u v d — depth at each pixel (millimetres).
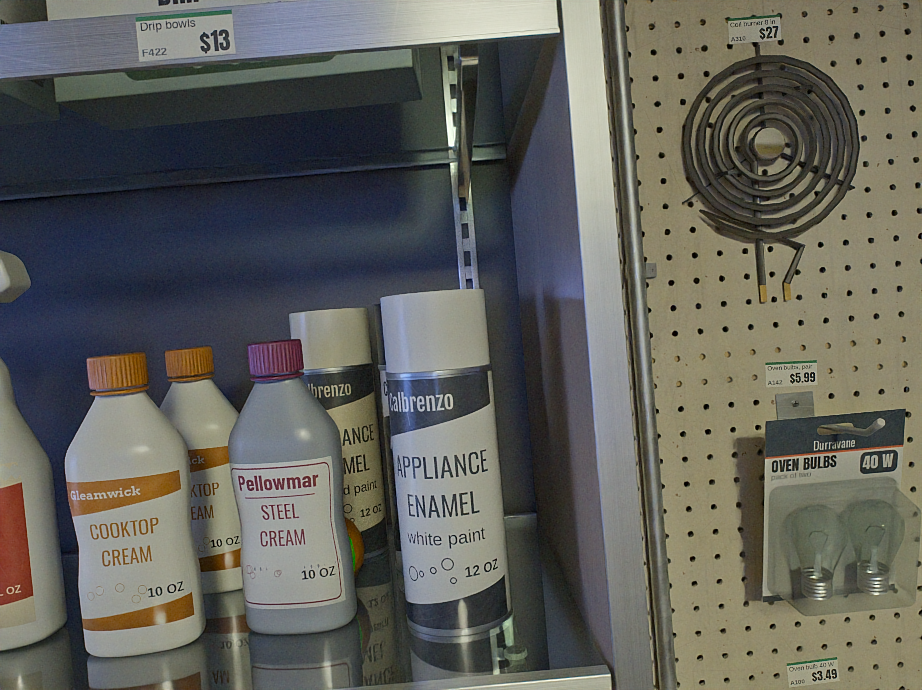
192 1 463
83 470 440
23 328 695
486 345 455
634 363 737
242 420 460
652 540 737
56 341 695
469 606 437
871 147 749
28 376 696
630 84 744
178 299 696
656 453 733
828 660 763
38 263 693
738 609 760
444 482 435
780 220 734
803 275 752
